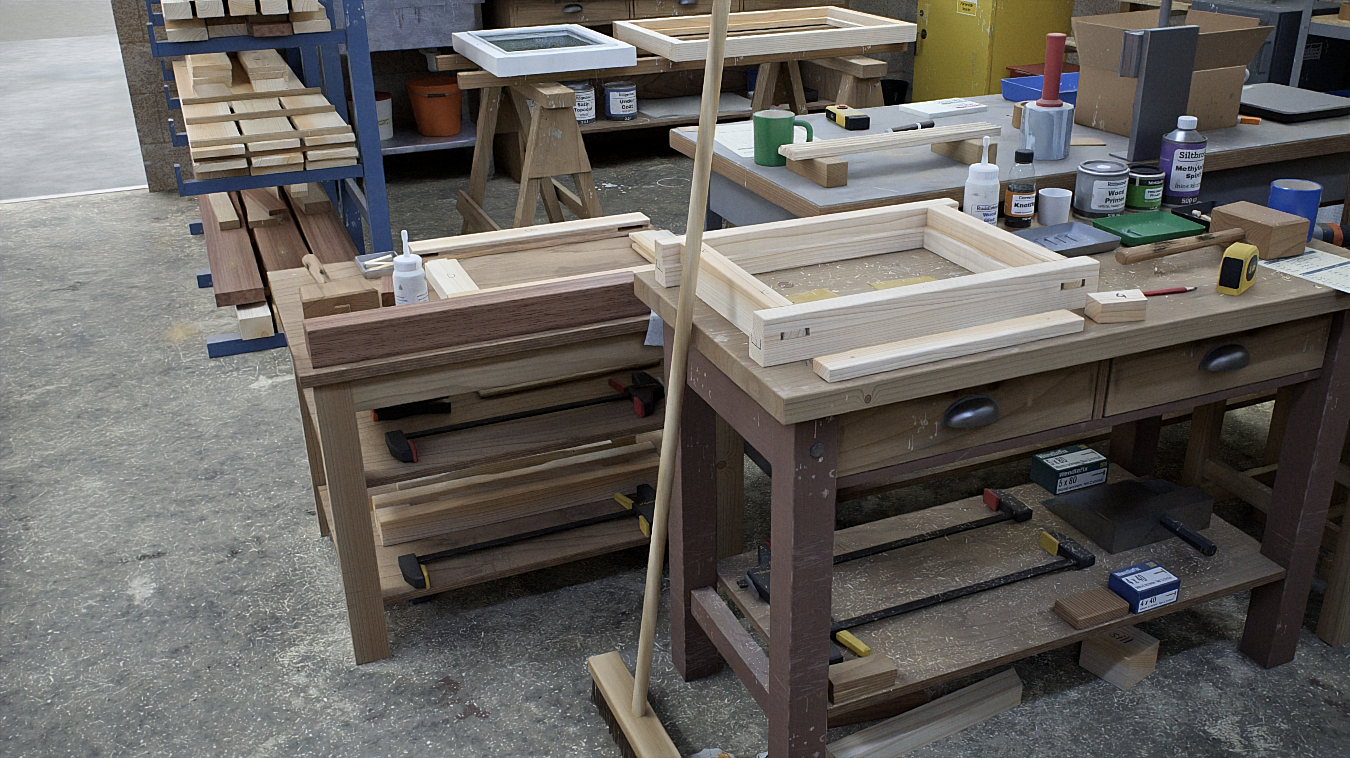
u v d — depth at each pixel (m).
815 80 6.271
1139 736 2.088
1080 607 2.023
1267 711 2.142
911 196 2.161
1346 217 2.480
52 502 2.907
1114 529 2.195
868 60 4.085
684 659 2.222
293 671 2.291
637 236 2.615
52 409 3.396
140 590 2.553
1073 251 2.016
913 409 1.700
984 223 1.983
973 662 1.932
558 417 2.407
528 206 3.799
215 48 3.411
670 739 1.963
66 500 2.915
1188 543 2.174
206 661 2.325
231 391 3.490
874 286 1.914
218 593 2.538
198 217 5.167
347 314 2.130
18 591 2.557
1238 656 2.287
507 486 2.556
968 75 5.580
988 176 2.107
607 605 2.475
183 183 3.512
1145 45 2.252
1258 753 2.044
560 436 2.329
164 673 2.293
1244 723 2.114
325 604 2.495
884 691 1.870
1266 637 2.236
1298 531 2.127
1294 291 1.865
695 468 2.070
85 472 3.046
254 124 3.789
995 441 1.786
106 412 3.372
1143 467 2.517
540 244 2.655
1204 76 2.519
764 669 1.953
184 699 2.221
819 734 1.842
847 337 1.663
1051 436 1.830
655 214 5.095
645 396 2.420
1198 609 2.428
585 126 5.688
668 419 1.823
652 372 2.605
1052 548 2.212
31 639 2.400
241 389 3.502
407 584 2.325
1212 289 1.879
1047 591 2.111
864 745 2.013
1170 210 2.280
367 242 4.797
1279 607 2.194
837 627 1.977
